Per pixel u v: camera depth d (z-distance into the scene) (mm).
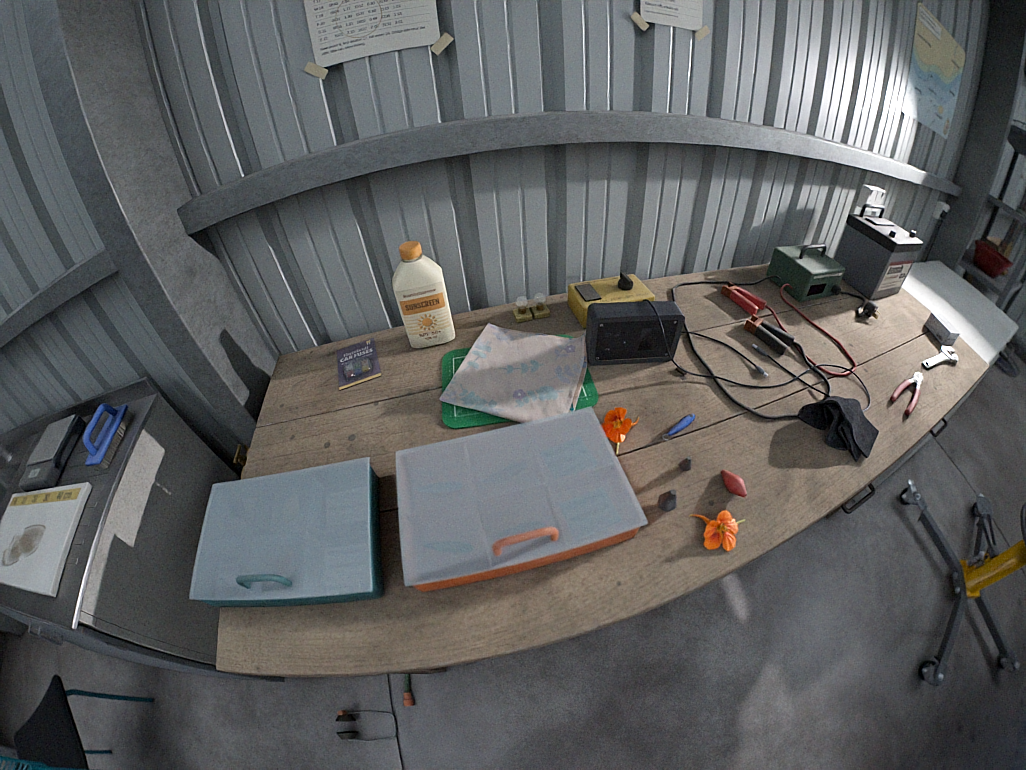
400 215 643
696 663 853
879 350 561
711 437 471
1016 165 783
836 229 903
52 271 410
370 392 586
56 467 435
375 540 379
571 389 550
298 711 770
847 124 647
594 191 696
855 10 393
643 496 420
